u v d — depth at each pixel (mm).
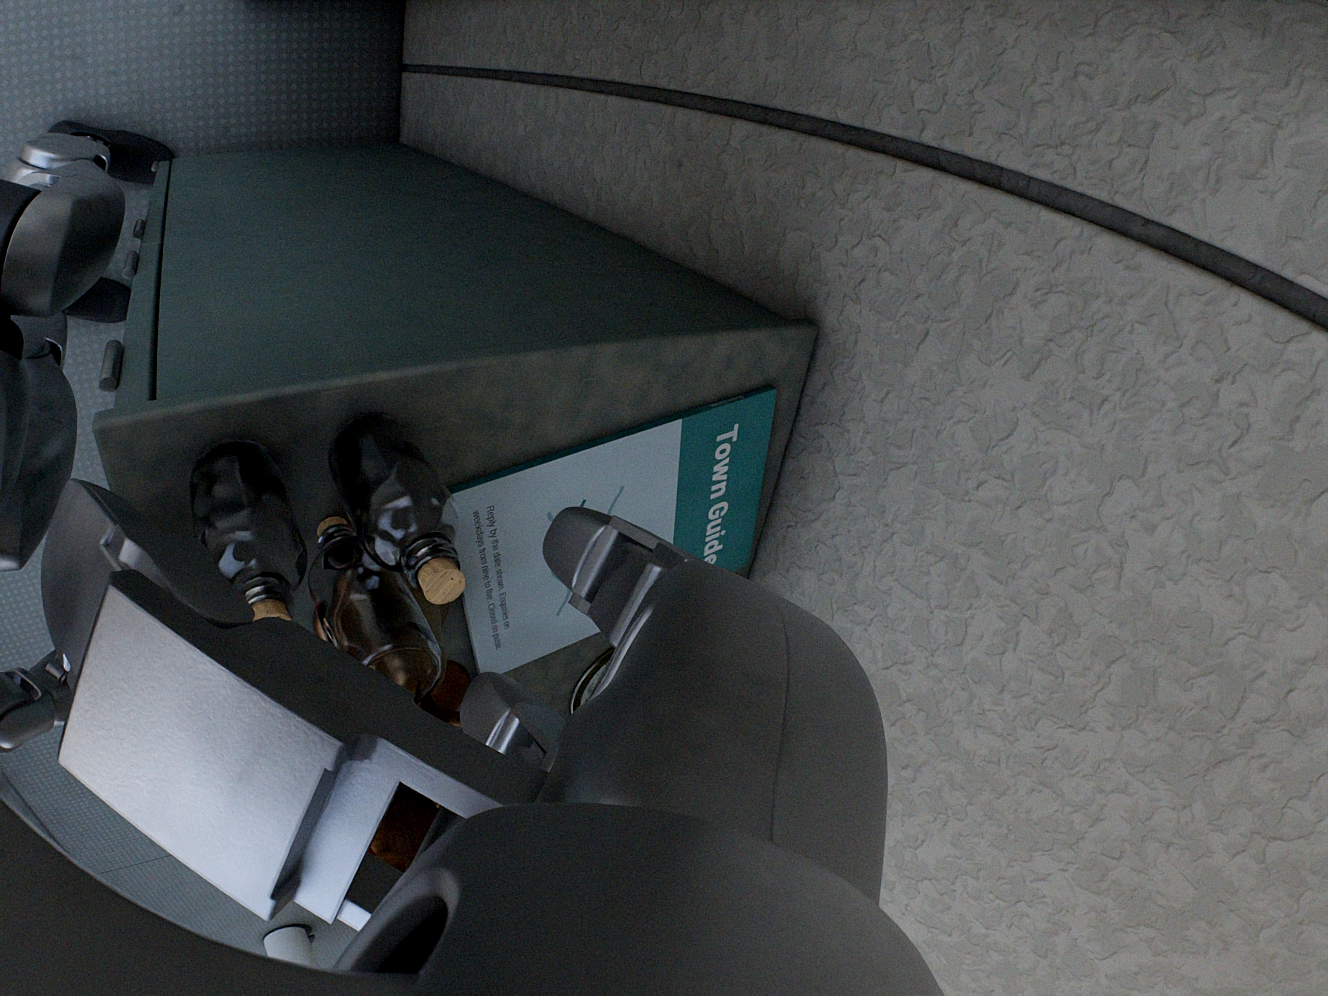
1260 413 219
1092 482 296
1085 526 303
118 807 67
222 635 73
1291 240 191
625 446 380
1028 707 346
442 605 364
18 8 657
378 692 81
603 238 560
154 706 67
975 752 382
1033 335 308
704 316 417
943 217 335
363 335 338
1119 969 296
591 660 485
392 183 703
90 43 745
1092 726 311
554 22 606
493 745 184
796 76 390
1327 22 148
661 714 69
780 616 98
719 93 451
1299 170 180
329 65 953
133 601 67
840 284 407
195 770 66
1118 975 297
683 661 77
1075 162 264
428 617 339
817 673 82
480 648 409
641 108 529
